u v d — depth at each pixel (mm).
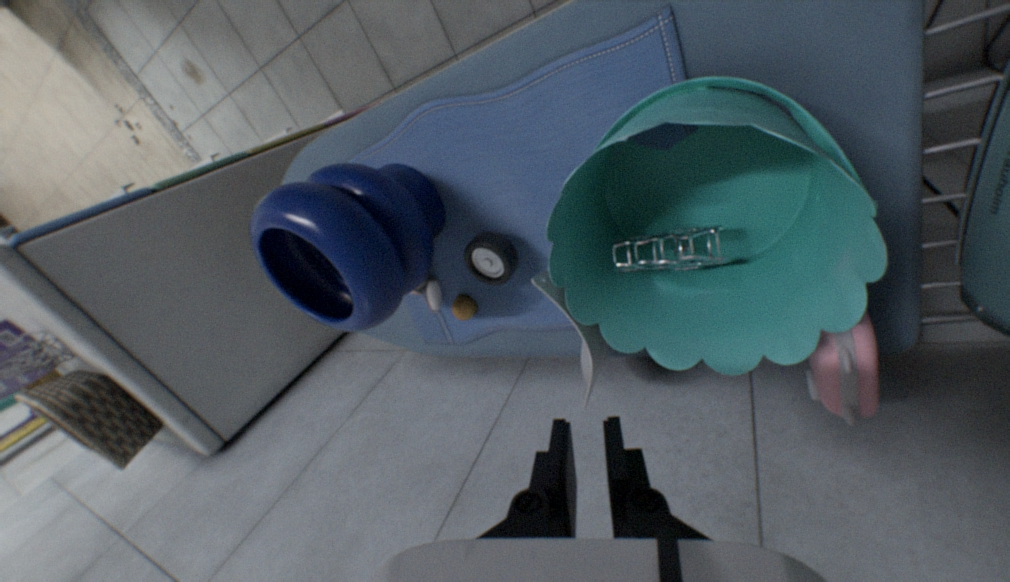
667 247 376
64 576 588
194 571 495
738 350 283
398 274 358
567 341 509
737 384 416
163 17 1647
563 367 545
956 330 373
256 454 662
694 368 456
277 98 1648
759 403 389
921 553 258
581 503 374
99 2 1748
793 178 303
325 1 1317
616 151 346
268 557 467
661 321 326
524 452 450
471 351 607
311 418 690
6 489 983
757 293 313
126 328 625
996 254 260
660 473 369
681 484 353
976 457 288
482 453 473
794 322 266
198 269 714
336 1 1301
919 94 254
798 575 74
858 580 259
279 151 866
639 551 83
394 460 522
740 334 293
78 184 2917
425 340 635
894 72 250
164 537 574
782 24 259
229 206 770
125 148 2362
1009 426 296
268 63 1562
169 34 1688
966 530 259
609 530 344
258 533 507
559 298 306
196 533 554
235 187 783
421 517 431
